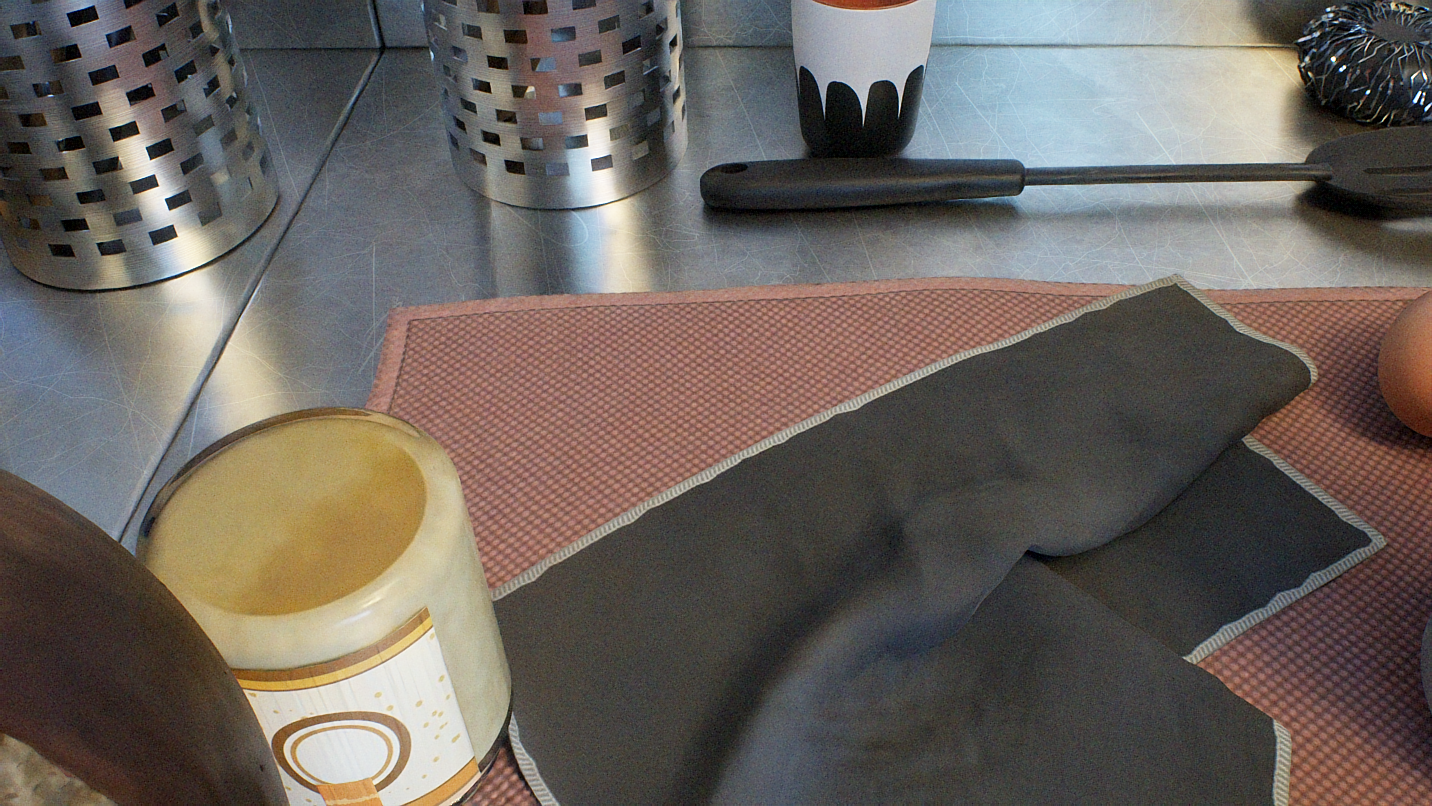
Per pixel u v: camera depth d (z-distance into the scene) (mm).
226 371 464
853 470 409
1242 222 499
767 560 383
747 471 411
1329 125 547
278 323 482
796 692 322
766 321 464
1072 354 434
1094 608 347
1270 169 501
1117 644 340
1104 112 562
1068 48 605
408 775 299
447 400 443
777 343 457
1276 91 569
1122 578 373
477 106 506
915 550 342
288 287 498
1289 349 430
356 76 619
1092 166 511
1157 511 381
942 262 490
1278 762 322
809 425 425
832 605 351
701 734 340
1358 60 532
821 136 528
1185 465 388
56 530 196
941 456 411
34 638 161
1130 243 493
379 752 290
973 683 347
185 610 223
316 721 277
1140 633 345
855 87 504
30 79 442
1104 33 601
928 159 515
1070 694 335
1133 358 430
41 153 461
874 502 397
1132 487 379
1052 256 489
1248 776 322
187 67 556
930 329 457
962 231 504
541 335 466
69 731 152
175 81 469
